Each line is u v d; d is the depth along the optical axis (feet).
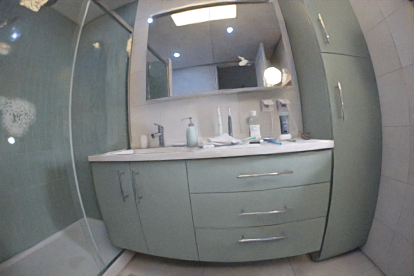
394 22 1.164
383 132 2.098
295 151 2.179
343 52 2.160
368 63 2.088
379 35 1.641
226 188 2.287
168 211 2.414
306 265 2.547
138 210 2.485
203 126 3.850
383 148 2.112
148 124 4.015
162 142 3.713
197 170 2.325
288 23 3.243
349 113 2.216
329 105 2.309
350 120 2.219
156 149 3.617
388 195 1.874
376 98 2.108
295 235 2.190
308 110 3.167
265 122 3.678
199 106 3.841
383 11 1.284
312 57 2.572
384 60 1.737
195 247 2.395
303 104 3.392
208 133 3.844
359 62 2.122
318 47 2.269
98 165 2.552
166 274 2.740
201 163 2.313
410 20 0.820
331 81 2.234
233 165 2.262
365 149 2.193
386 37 1.491
